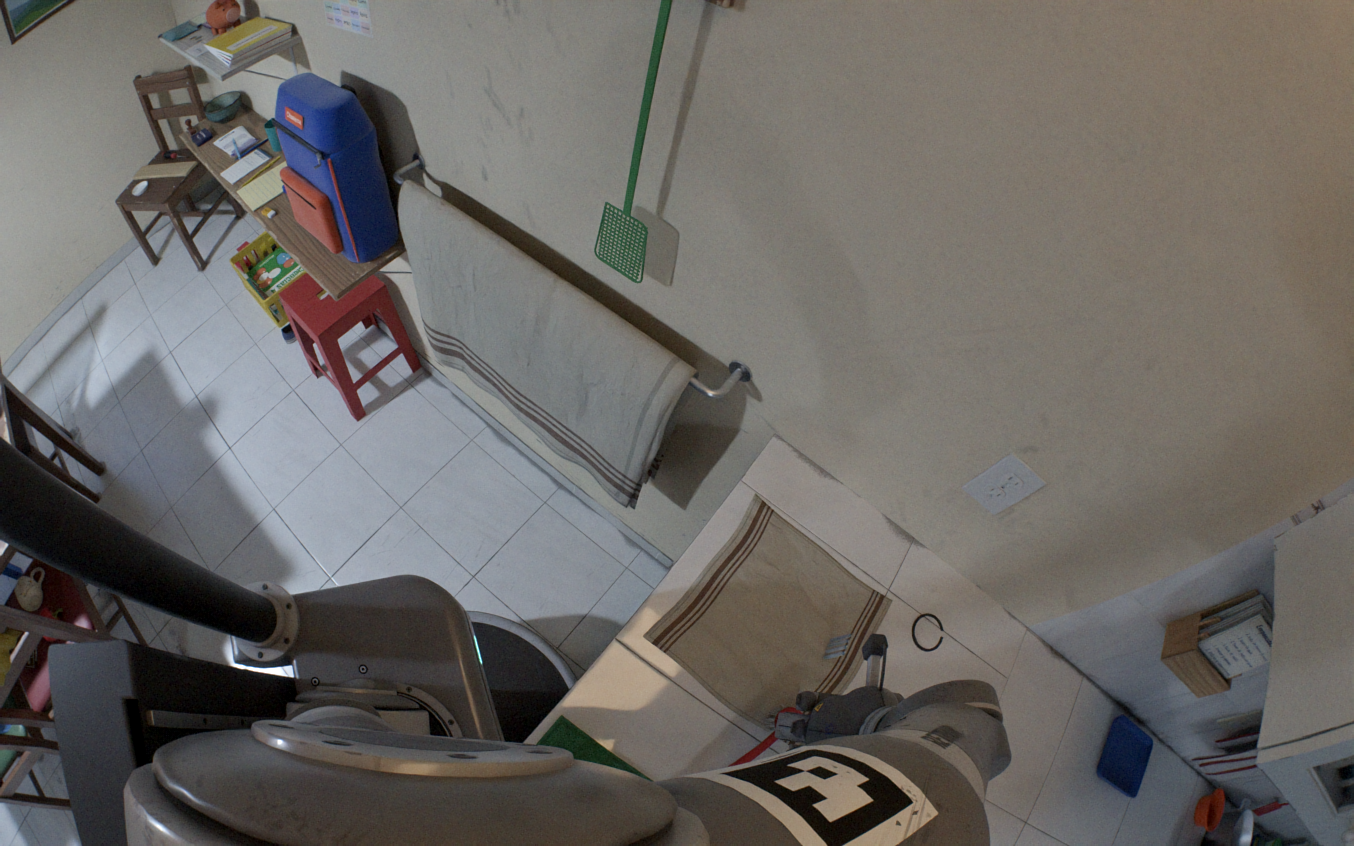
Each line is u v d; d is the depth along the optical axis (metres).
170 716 0.233
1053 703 0.722
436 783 0.056
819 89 0.468
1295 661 0.233
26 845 0.544
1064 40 0.284
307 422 1.718
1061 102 0.324
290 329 1.859
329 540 1.542
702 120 0.580
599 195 0.774
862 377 0.702
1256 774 0.418
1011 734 0.690
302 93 0.823
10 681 0.529
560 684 1.236
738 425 0.957
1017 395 0.553
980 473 0.667
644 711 0.663
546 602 1.580
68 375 1.565
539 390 1.102
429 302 1.144
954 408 0.631
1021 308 0.484
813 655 0.731
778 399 0.843
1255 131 0.200
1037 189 0.394
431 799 0.051
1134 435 0.463
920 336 0.598
